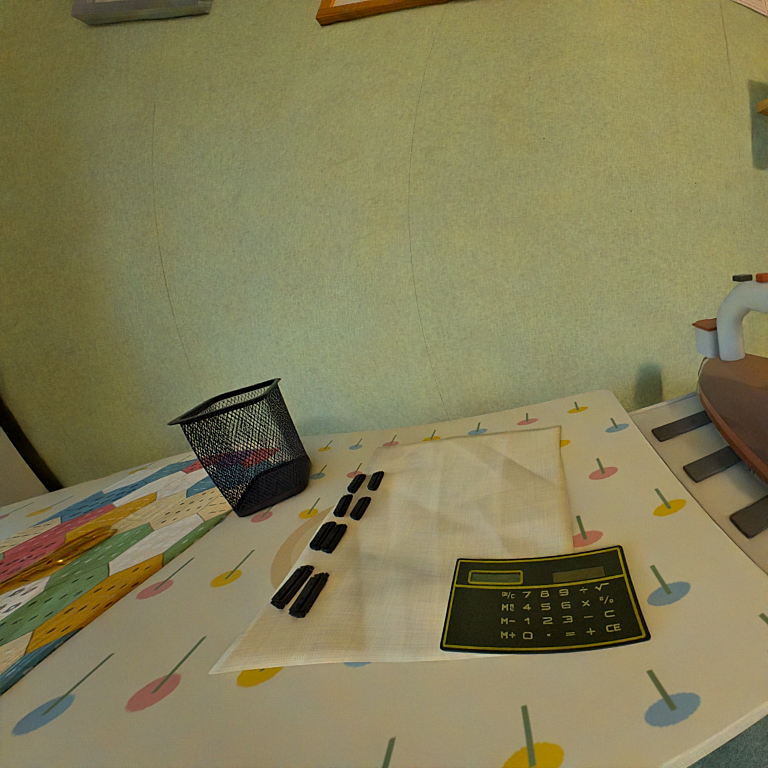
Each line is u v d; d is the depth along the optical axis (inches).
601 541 5.32
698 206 18.66
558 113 13.45
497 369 13.29
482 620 2.32
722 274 20.16
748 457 8.79
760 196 21.31
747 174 20.49
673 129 17.13
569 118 13.82
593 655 2.35
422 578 2.63
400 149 9.09
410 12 6.54
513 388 13.79
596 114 14.56
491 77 11.03
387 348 9.82
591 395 13.16
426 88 9.07
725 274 20.29
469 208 11.83
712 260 19.62
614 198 15.81
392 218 9.52
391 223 9.52
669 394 18.92
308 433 5.83
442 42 8.68
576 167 14.47
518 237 13.37
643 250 17.07
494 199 12.46
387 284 9.72
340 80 5.32
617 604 3.55
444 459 7.26
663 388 18.65
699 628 3.14
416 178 9.97
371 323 9.23
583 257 15.30
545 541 5.02
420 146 9.75
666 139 16.98
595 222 15.42
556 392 15.09
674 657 2.49
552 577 3.96
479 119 11.26
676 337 18.79
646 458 8.62
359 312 8.76
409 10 6.43
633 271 16.88
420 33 7.58
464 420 10.18
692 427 11.42
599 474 7.81
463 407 12.29
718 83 18.42
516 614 2.77
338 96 5.59
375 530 3.11
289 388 5.29
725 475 8.64
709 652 2.59
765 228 21.83
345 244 7.93
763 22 20.08
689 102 17.46
